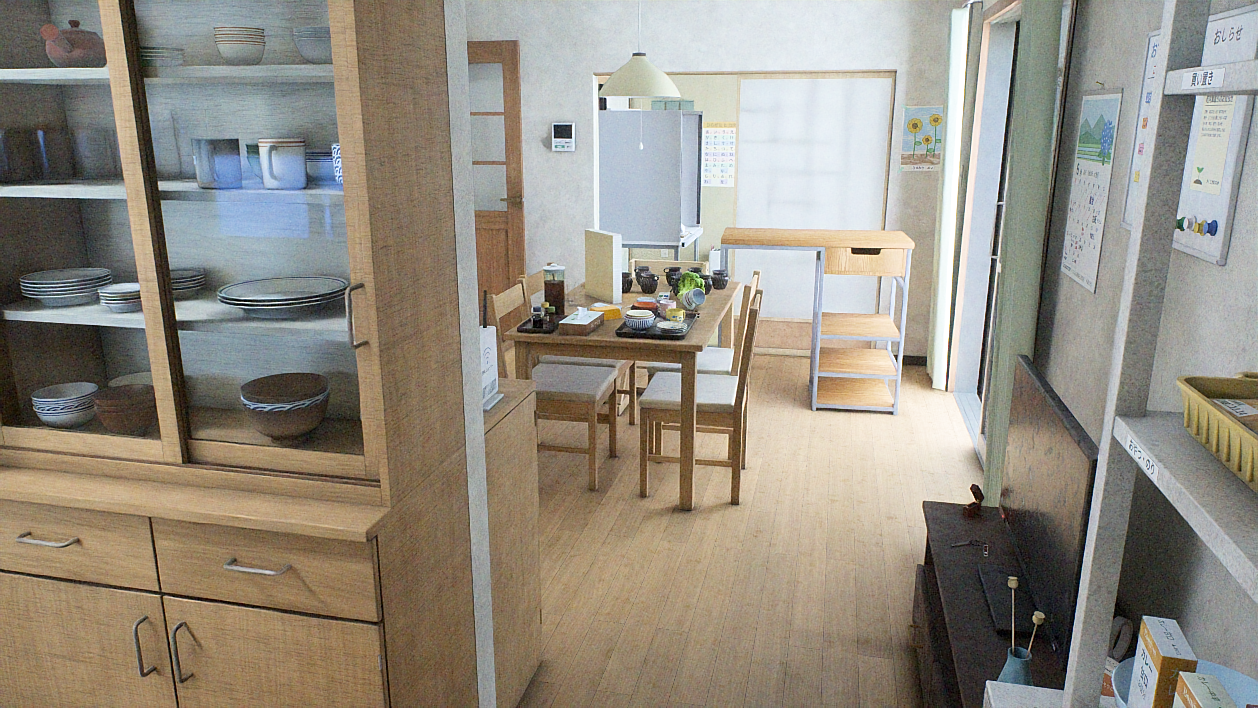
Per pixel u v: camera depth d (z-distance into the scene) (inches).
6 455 73.63
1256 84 27.14
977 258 203.96
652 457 152.67
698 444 179.39
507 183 244.29
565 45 236.56
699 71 230.07
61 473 72.33
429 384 71.15
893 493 156.17
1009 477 94.42
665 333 144.96
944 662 90.26
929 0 213.69
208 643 69.70
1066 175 115.61
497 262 251.45
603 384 158.43
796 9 221.08
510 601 95.85
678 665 107.42
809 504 151.77
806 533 141.27
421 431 70.23
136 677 72.47
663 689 102.94
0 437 73.62
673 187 260.72
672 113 255.43
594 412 153.39
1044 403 81.32
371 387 65.07
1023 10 117.99
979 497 104.72
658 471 165.82
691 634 113.82
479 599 84.61
